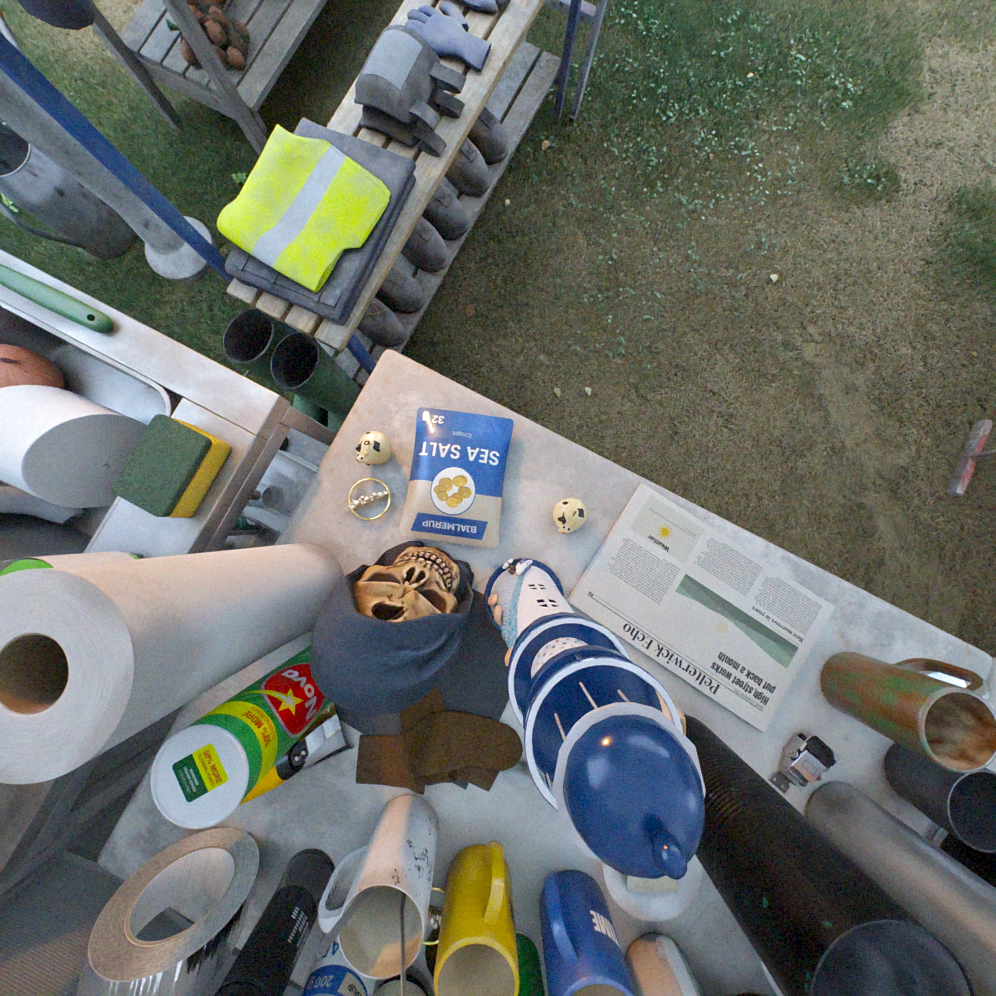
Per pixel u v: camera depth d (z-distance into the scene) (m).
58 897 0.378
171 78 1.075
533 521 0.391
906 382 1.164
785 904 0.198
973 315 1.182
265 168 0.642
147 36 1.050
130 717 0.160
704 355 1.179
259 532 0.979
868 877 0.205
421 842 0.320
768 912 0.203
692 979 0.324
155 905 0.314
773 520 1.134
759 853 0.224
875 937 0.216
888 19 1.263
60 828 0.364
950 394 1.170
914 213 1.217
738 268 1.203
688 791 0.090
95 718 0.155
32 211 1.018
